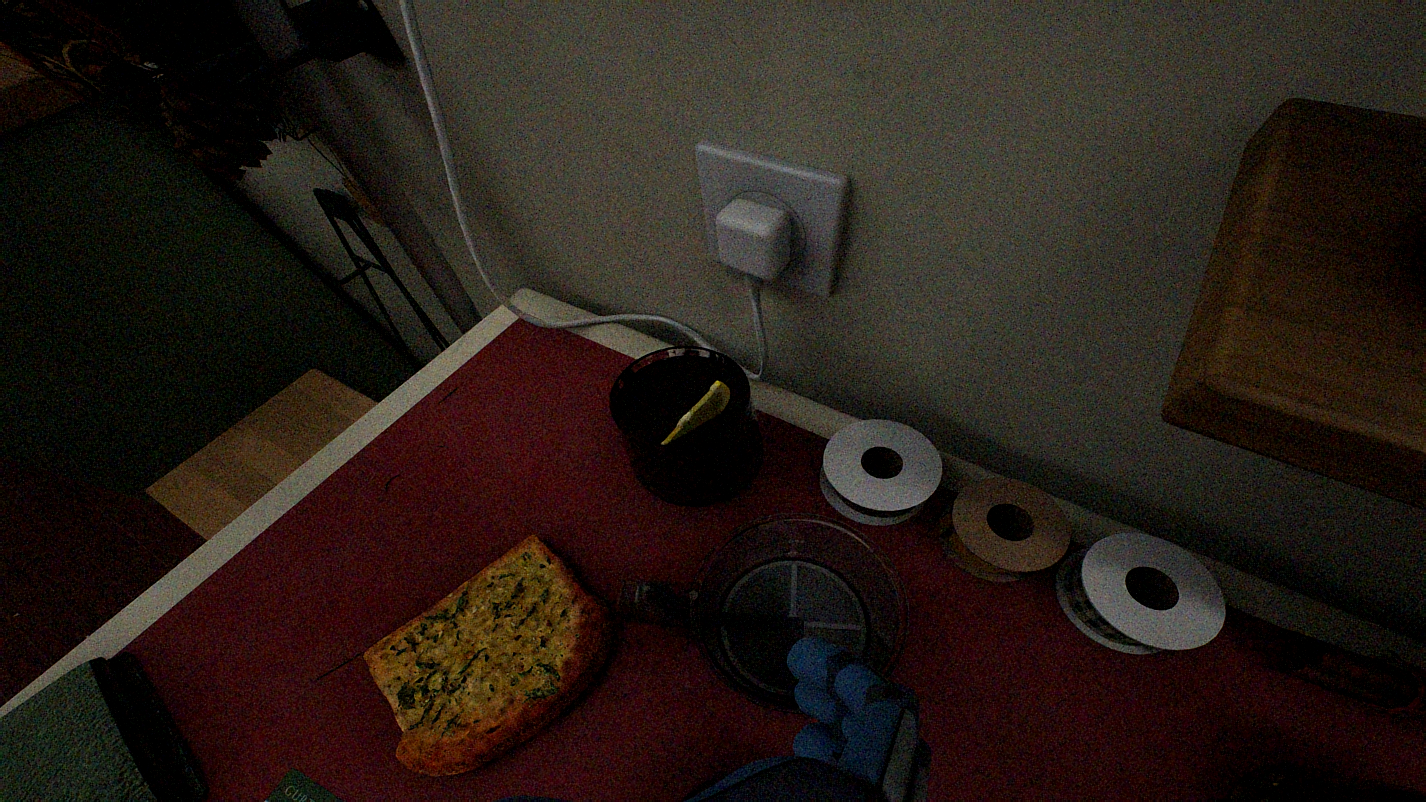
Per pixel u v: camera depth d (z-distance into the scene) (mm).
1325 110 149
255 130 389
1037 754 270
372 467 388
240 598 339
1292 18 143
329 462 393
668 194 322
